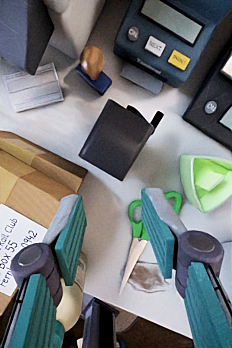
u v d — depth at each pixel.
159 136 0.284
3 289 0.192
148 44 0.219
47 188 0.183
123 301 0.349
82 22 0.203
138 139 0.178
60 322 0.204
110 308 0.922
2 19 0.157
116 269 0.334
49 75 0.255
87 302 0.921
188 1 0.200
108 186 0.300
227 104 0.254
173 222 0.072
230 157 0.293
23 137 0.281
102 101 0.272
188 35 0.215
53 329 0.058
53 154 0.272
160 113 0.226
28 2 0.144
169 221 0.072
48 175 0.218
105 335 0.781
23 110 0.271
